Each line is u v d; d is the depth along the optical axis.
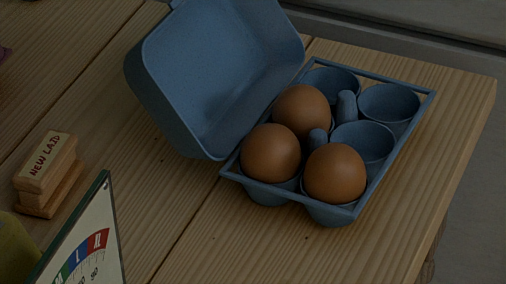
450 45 1.064
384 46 1.087
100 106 0.978
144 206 0.885
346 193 0.830
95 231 0.709
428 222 0.863
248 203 0.884
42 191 0.854
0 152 0.937
